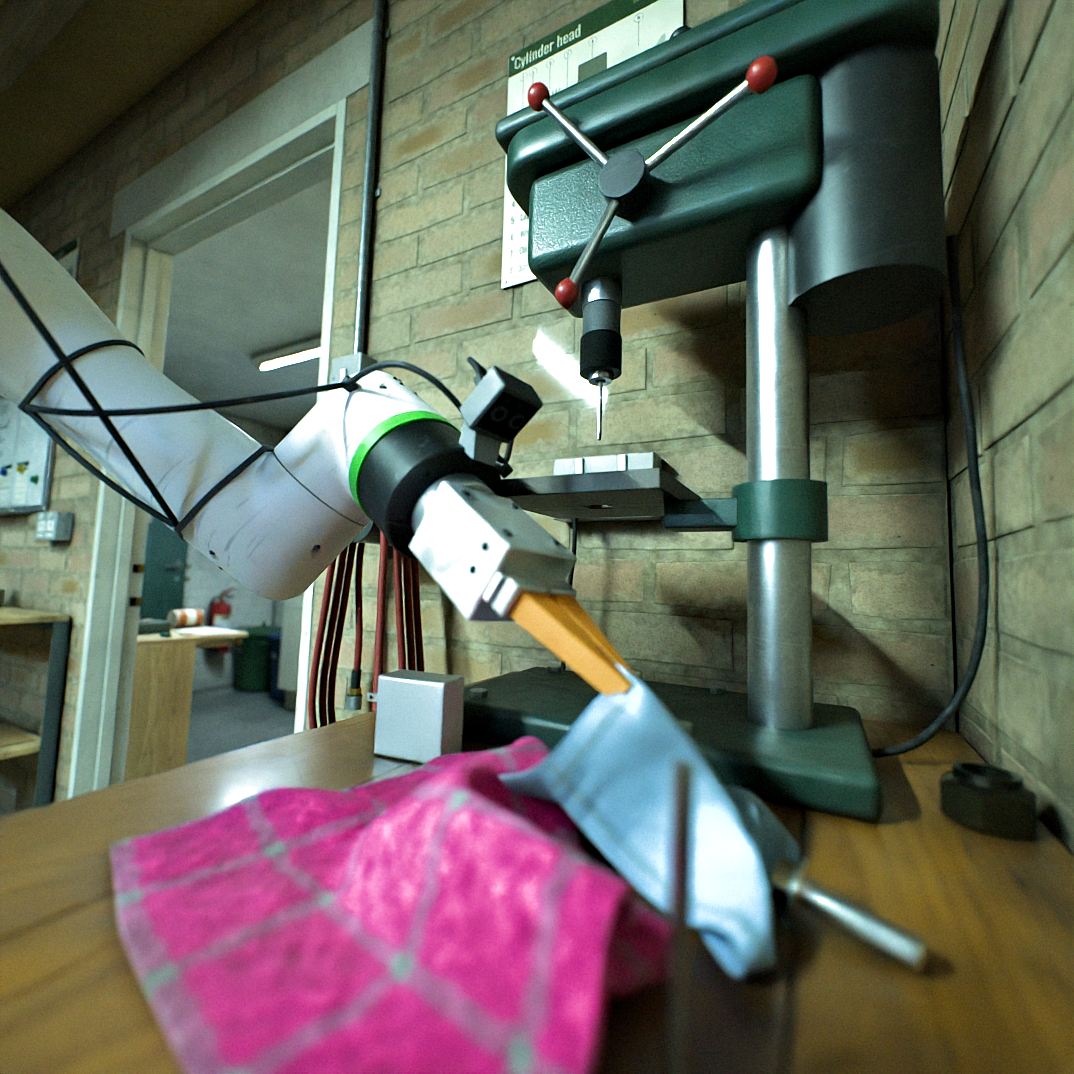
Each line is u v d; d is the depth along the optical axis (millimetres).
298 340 2912
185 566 4045
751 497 406
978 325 440
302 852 242
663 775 249
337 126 1109
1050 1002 173
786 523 389
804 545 400
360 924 191
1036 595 330
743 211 409
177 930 186
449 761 337
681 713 424
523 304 834
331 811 268
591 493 421
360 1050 144
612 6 795
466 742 420
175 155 1455
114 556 1504
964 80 469
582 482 418
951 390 533
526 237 835
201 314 2644
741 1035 157
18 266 386
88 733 1446
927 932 206
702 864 225
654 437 709
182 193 1416
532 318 826
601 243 461
